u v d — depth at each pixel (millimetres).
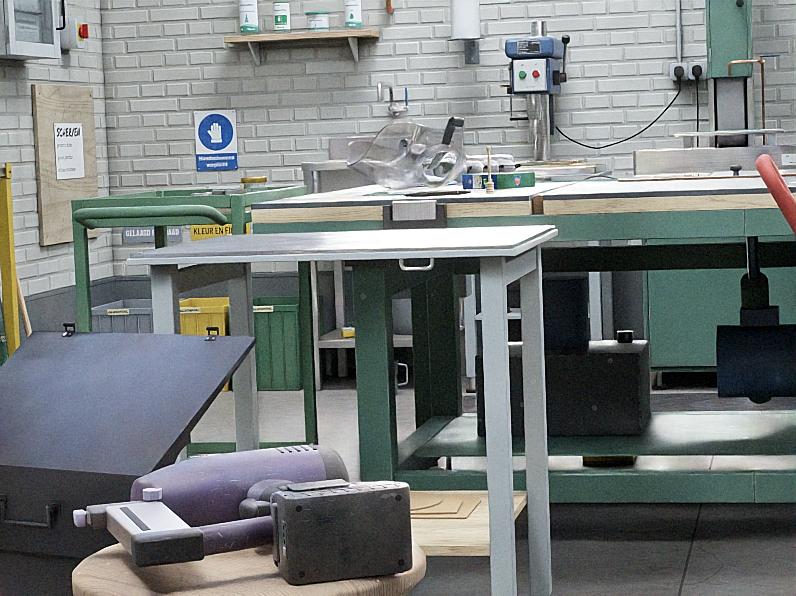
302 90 8032
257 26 7946
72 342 3285
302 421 6824
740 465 5615
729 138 7422
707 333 7178
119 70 8183
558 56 7583
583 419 5117
